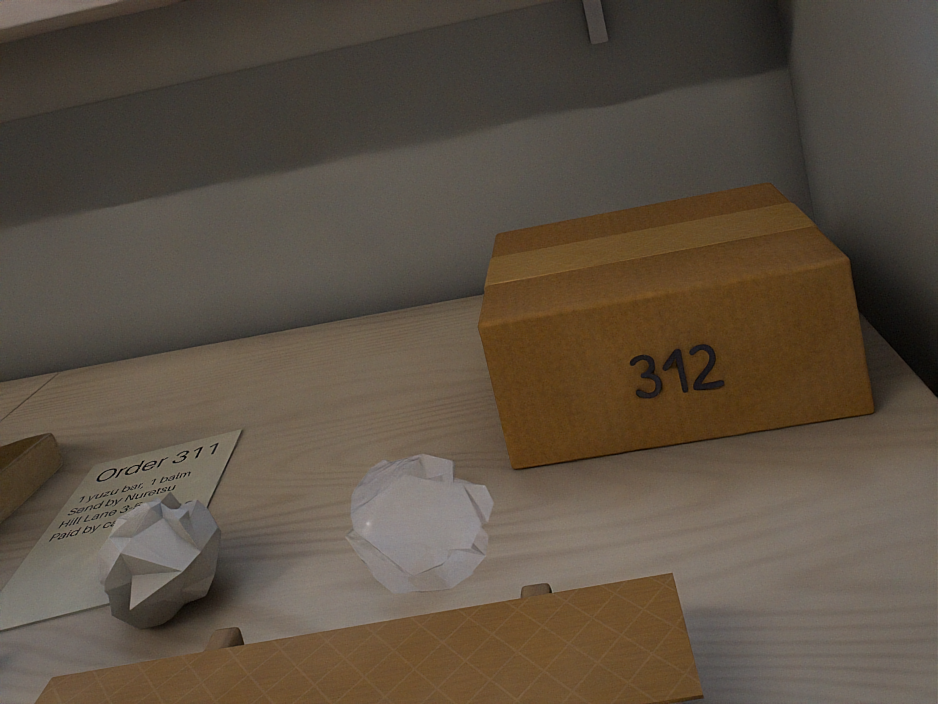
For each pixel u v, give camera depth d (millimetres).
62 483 535
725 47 662
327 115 697
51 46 709
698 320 415
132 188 721
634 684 252
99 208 726
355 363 617
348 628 301
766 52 660
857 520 349
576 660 265
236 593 391
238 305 730
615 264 464
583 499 403
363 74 689
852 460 387
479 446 469
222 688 286
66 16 550
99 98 712
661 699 245
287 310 727
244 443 534
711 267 430
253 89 698
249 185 712
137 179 719
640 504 390
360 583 379
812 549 339
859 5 476
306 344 675
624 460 426
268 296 726
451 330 638
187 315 735
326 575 389
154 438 569
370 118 694
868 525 345
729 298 412
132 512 390
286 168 707
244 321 732
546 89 678
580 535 378
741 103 668
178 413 600
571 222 557
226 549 427
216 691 286
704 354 417
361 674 279
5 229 736
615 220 540
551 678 261
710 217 504
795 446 407
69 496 516
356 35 686
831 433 411
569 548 371
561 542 376
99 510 489
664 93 671
